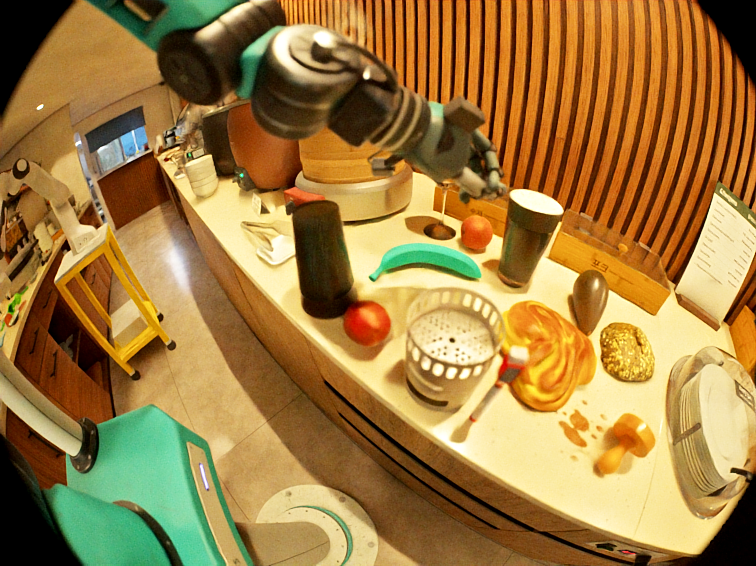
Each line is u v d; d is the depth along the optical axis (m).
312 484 0.817
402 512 0.735
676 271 0.381
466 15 0.432
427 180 0.787
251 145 0.616
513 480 0.189
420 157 0.205
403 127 0.178
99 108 1.658
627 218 0.459
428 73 0.624
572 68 0.358
